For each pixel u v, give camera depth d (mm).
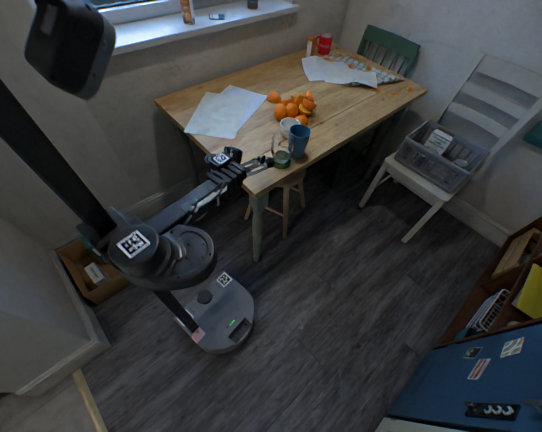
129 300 1405
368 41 1729
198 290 1463
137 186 1524
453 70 1470
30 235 1285
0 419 1089
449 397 861
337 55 1622
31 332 876
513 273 1281
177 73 1248
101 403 1143
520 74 1240
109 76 1069
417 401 1002
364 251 1688
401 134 1900
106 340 1262
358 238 1743
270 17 1342
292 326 1388
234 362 1271
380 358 1328
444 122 1645
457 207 1857
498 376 754
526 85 1239
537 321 807
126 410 1136
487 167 1598
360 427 1160
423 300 1524
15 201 1139
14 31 818
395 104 1351
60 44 314
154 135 1382
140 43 1033
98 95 1087
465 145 1448
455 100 1539
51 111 1015
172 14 1212
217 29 1200
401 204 1947
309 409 1185
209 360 1268
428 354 1256
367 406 1207
